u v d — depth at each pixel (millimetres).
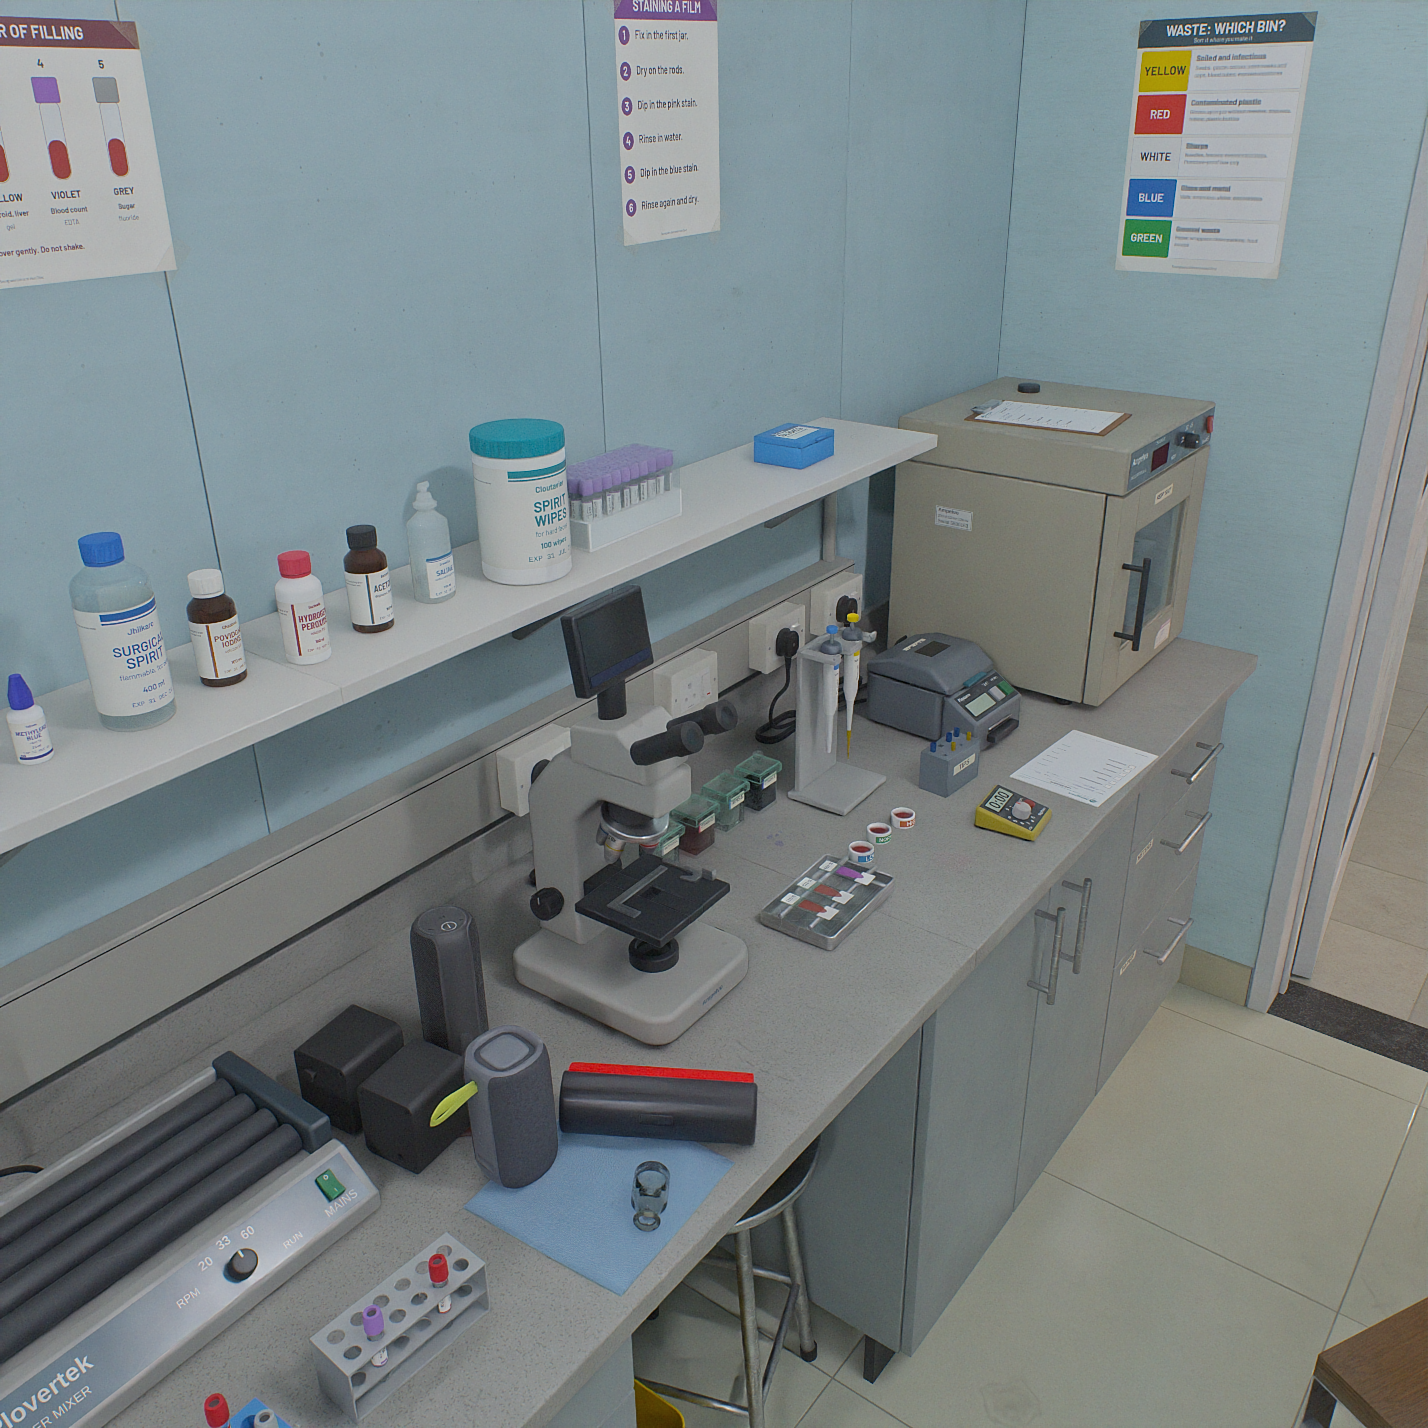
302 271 1358
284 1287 1197
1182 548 2372
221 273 1287
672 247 1806
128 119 1178
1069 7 2372
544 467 1446
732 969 1550
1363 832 3509
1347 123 2172
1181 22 2270
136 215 1206
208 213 1261
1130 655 2289
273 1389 1103
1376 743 3527
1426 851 3420
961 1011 1770
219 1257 1168
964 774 2009
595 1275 1202
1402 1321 1627
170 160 1219
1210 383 2453
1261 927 2782
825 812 1953
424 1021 1433
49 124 1126
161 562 1315
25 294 1147
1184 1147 2495
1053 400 2341
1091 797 1977
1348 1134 2518
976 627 2304
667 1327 2153
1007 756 2103
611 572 1534
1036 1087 2146
